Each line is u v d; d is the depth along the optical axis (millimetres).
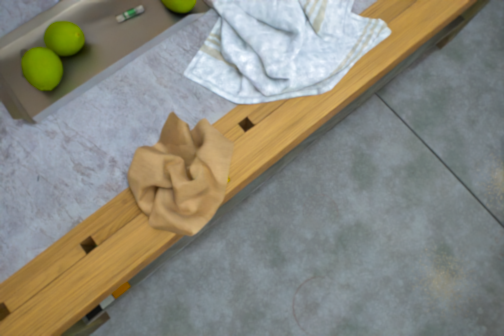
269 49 599
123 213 583
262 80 608
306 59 623
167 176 547
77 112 624
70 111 624
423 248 1434
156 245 571
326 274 1407
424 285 1400
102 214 583
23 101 627
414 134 1552
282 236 1441
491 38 1672
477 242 1442
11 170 598
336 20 657
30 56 583
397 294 1391
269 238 1438
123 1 678
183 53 654
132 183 545
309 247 1431
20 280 556
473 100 1594
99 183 594
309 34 660
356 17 671
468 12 1419
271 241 1435
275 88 606
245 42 654
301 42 593
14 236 572
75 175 597
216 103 631
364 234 1446
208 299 1381
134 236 575
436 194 1488
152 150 545
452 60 1641
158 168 528
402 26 673
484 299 1389
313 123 624
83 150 608
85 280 558
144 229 577
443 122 1566
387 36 667
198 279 1398
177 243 1219
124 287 1183
